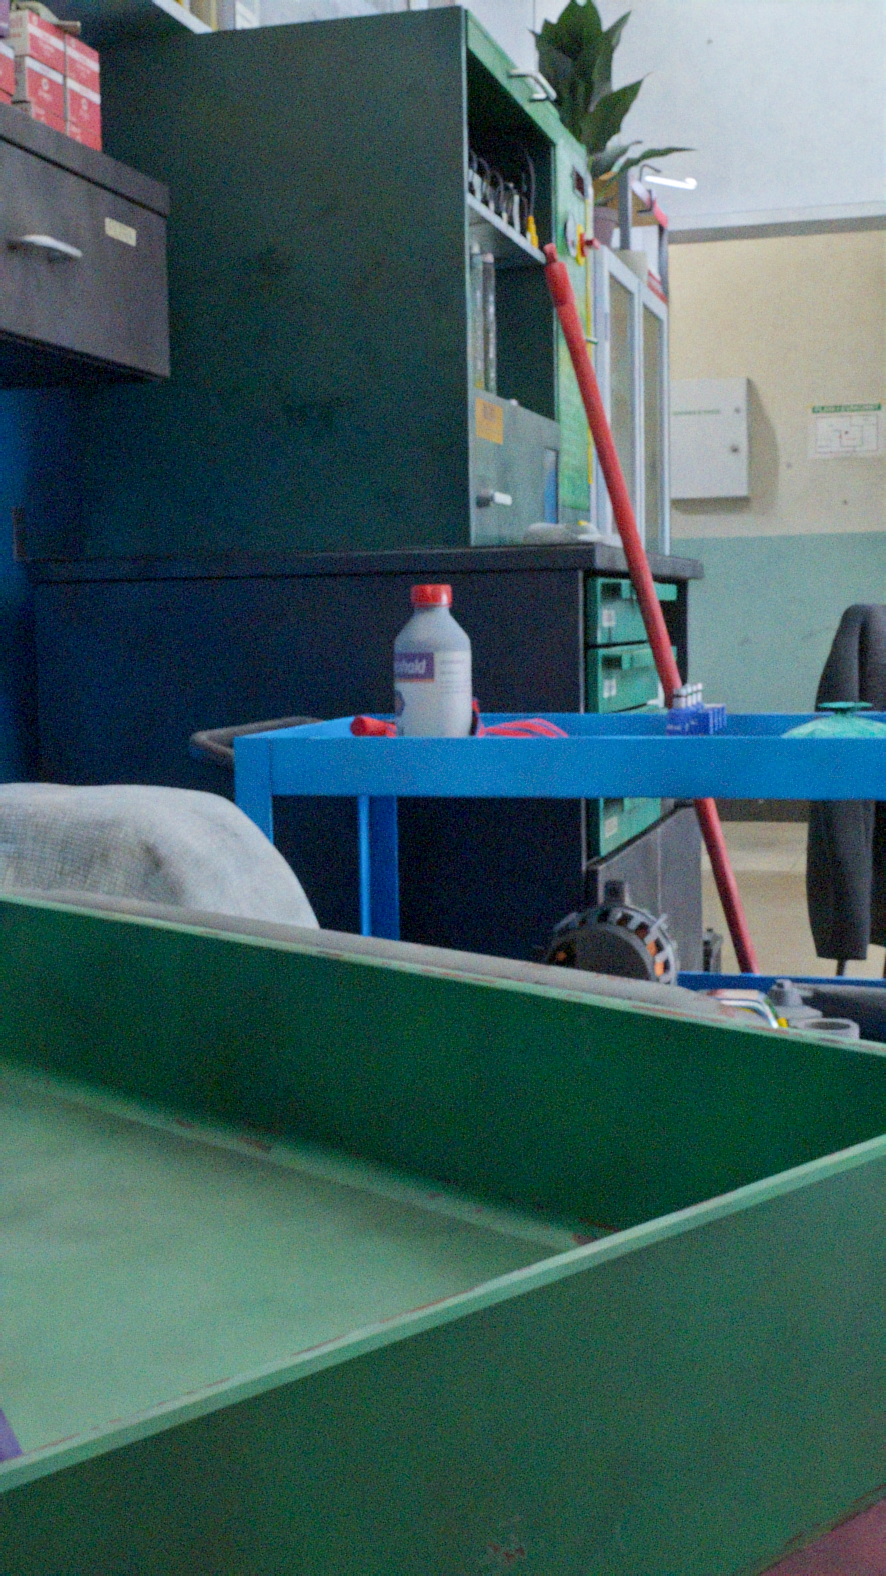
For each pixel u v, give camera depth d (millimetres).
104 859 1240
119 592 2285
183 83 2268
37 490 2493
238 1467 171
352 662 2214
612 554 2204
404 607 2191
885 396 7365
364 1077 387
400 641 1765
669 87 5965
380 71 2203
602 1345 206
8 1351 301
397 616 2194
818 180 5870
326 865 2246
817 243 7382
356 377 2244
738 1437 224
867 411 7385
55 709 2322
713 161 5949
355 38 2207
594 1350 205
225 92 2255
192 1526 167
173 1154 410
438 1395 188
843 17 5806
